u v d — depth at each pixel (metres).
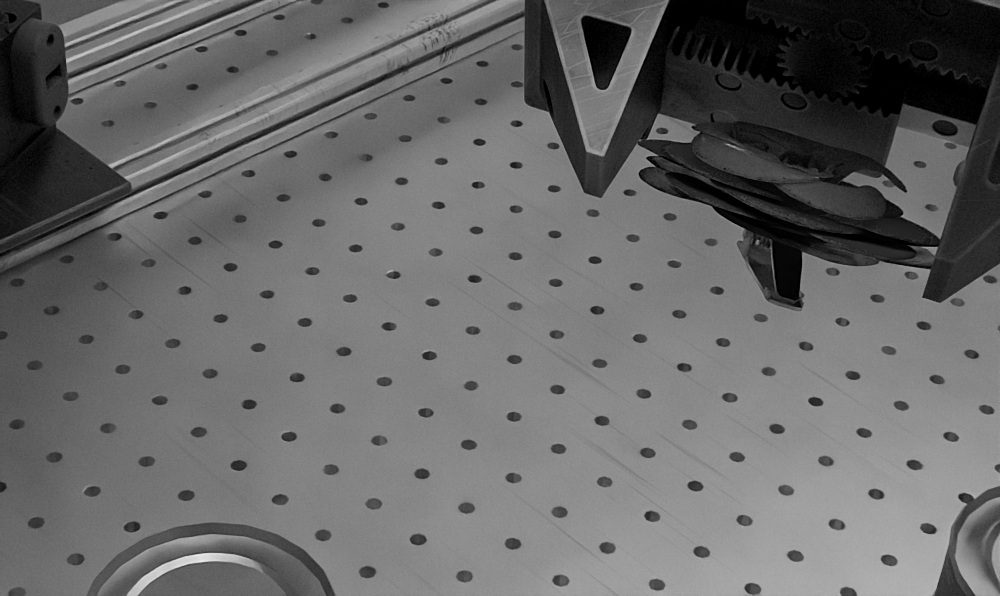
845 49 0.441
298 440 0.781
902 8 0.423
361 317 0.843
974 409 0.819
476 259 0.879
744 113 0.473
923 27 0.426
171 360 0.814
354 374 0.814
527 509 0.758
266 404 0.796
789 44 0.448
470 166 0.936
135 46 0.982
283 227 0.890
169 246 0.874
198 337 0.827
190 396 0.798
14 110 0.851
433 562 0.733
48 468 0.761
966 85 0.462
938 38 0.427
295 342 0.828
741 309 0.862
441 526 0.748
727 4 0.470
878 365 0.838
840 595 0.732
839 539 0.755
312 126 0.950
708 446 0.792
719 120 0.480
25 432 0.776
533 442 0.788
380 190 0.916
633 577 0.733
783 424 0.805
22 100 0.848
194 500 0.752
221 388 0.802
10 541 0.730
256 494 0.756
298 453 0.775
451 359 0.825
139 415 0.787
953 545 0.700
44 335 0.822
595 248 0.891
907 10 0.423
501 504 0.759
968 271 0.422
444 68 1.002
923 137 0.977
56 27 0.844
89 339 0.825
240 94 0.973
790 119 0.469
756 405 0.813
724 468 0.782
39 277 0.852
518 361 0.831
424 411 0.802
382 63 0.966
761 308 0.863
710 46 0.466
